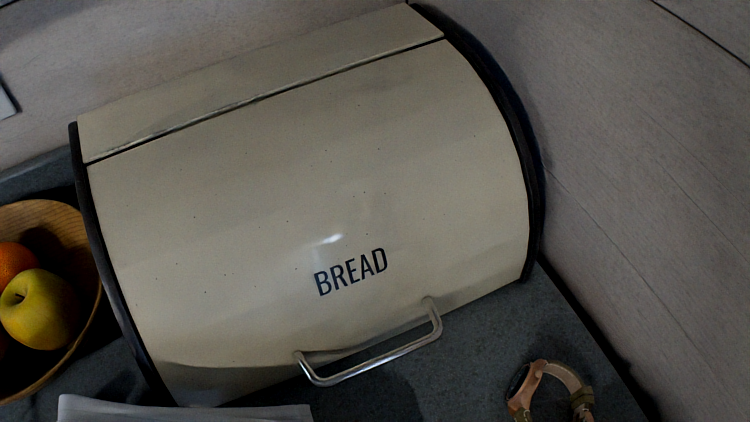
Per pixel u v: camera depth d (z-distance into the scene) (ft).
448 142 1.219
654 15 0.788
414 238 1.231
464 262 1.279
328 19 1.774
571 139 1.201
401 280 1.265
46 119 1.763
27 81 1.632
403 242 1.230
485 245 1.268
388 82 1.291
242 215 1.221
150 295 1.215
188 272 1.215
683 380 0.986
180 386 1.298
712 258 0.825
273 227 1.216
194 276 1.215
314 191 1.219
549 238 1.461
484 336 1.358
